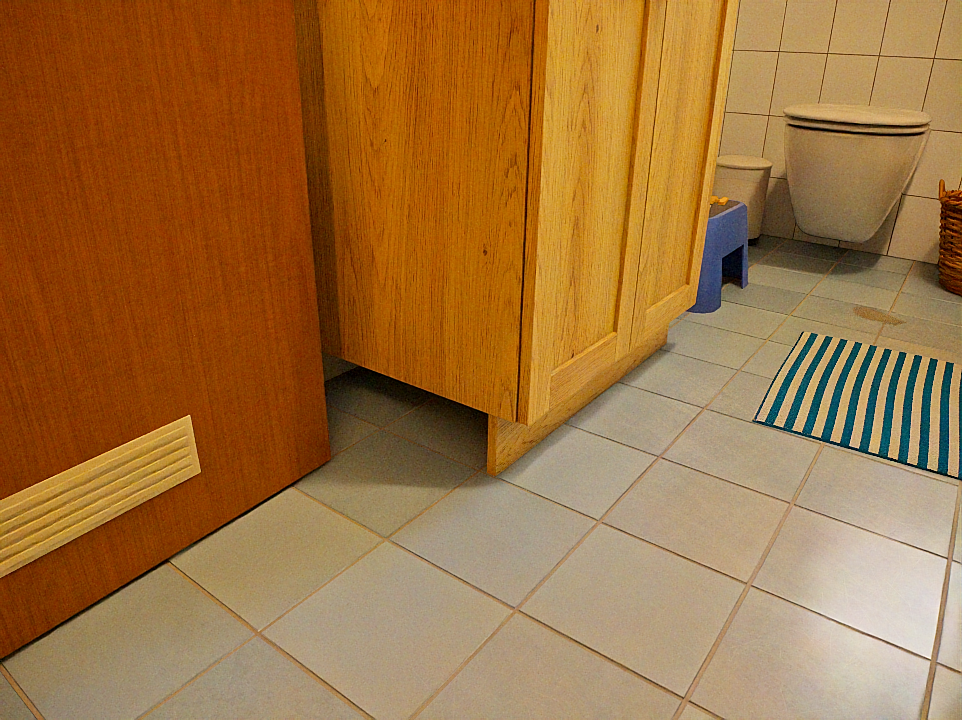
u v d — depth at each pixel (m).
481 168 0.831
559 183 0.824
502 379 0.924
